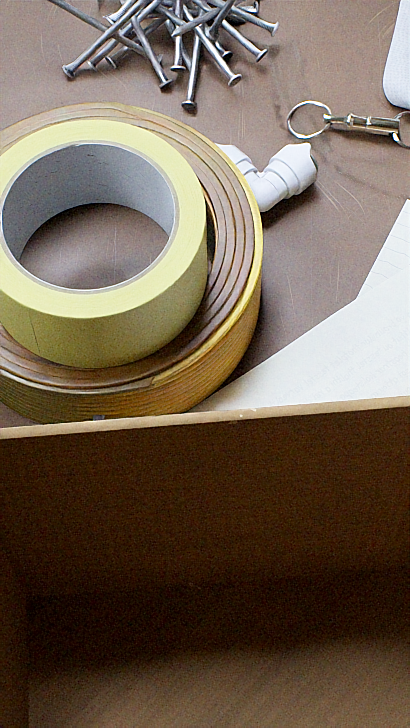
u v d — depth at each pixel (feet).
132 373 1.939
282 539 1.818
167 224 2.016
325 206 2.282
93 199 2.066
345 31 2.456
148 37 2.456
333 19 2.469
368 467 1.599
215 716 1.878
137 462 1.524
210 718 1.877
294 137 2.349
